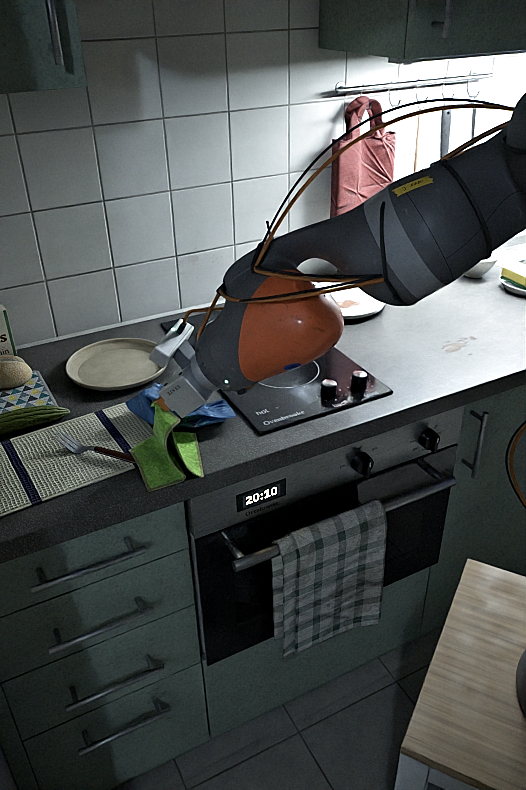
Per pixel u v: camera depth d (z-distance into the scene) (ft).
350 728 5.484
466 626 3.427
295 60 4.812
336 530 4.045
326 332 2.695
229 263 5.341
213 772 5.202
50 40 3.130
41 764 4.259
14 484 3.521
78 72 3.247
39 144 4.289
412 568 5.058
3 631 3.604
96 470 3.609
